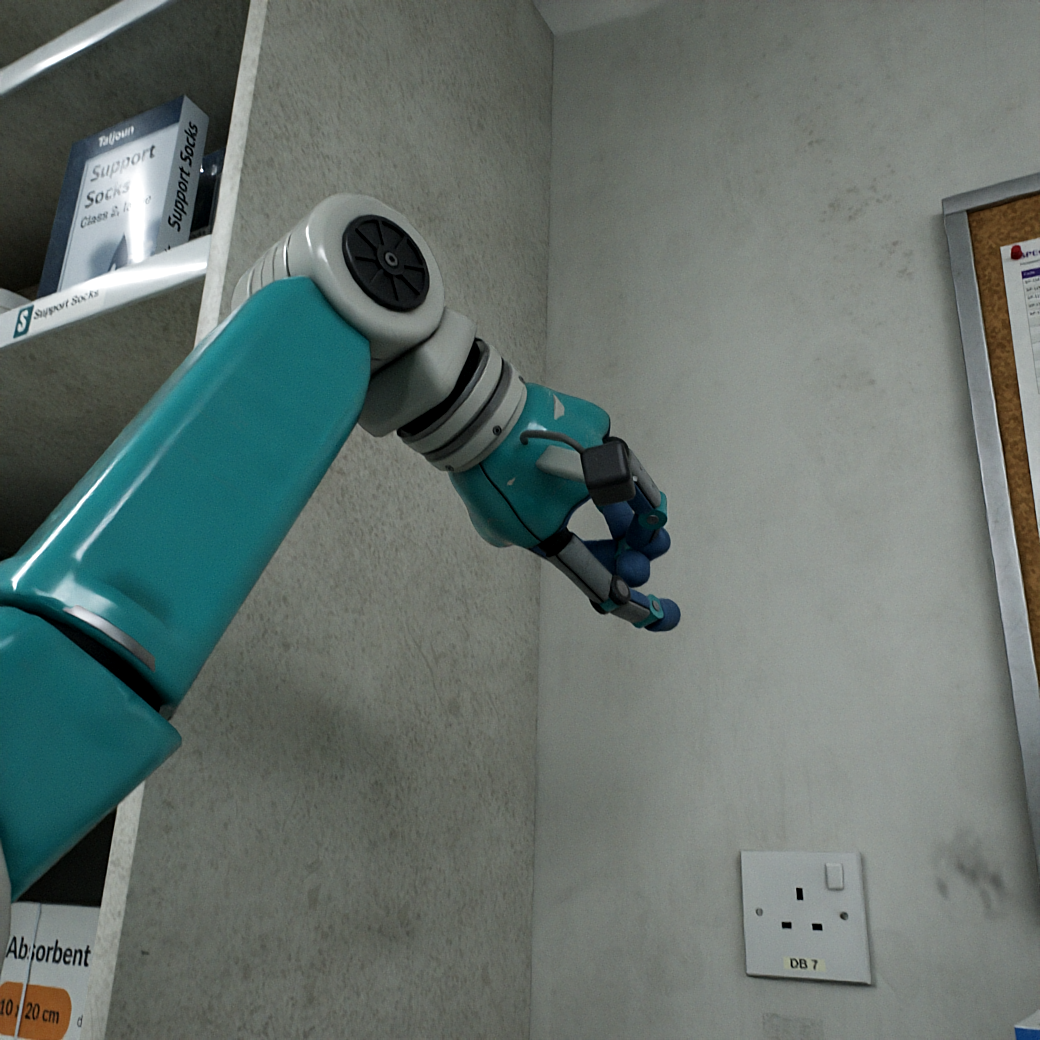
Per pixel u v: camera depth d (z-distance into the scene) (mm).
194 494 297
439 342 397
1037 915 642
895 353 812
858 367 824
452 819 727
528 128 1034
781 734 759
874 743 724
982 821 674
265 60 658
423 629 728
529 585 889
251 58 656
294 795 583
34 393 793
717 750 780
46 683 245
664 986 743
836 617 767
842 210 879
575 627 878
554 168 1072
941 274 814
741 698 783
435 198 837
